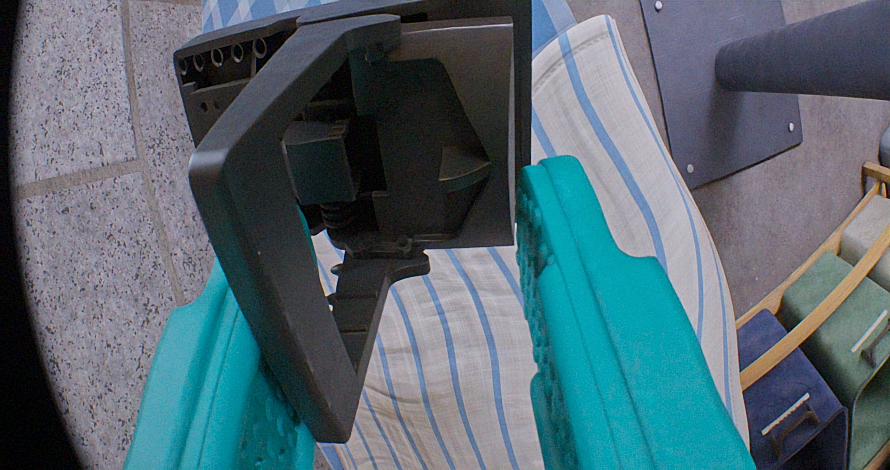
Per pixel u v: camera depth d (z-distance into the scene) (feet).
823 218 2.705
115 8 1.039
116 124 0.961
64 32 0.729
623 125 0.648
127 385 0.677
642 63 3.228
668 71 3.122
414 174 0.255
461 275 0.776
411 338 0.829
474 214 0.250
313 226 0.309
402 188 0.259
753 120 2.895
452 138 0.244
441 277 0.790
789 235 2.858
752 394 2.050
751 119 2.901
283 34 0.268
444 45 0.217
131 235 0.915
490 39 0.216
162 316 0.934
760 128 2.876
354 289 0.247
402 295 0.824
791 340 2.001
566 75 0.666
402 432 0.870
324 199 0.246
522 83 0.268
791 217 2.843
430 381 0.824
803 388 1.650
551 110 0.688
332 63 0.181
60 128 0.671
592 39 0.654
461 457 0.825
